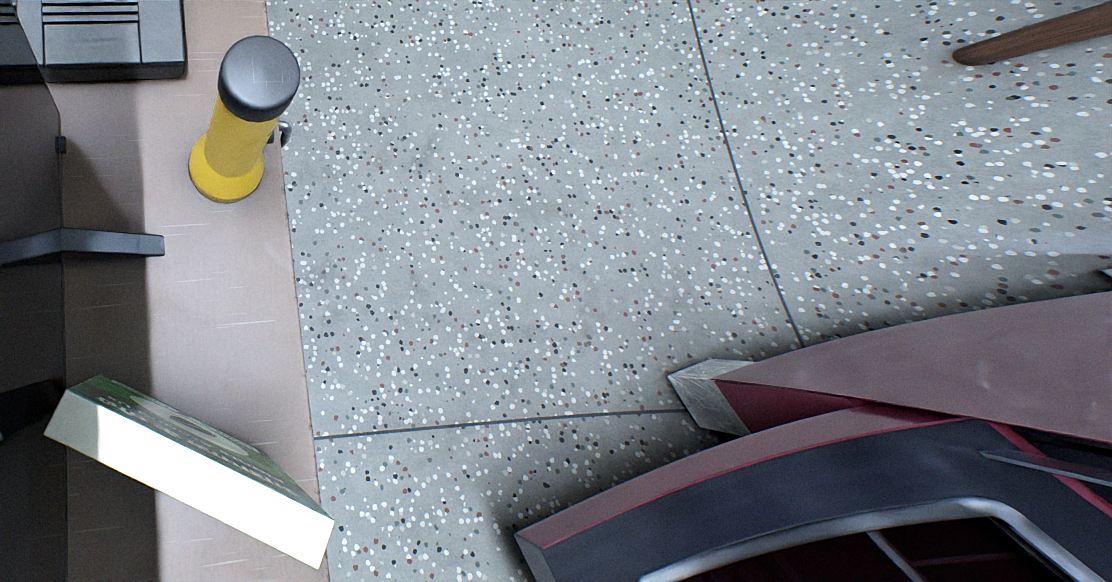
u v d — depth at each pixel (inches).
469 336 42.55
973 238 47.35
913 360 36.69
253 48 13.59
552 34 48.64
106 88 21.16
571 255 44.63
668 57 49.09
